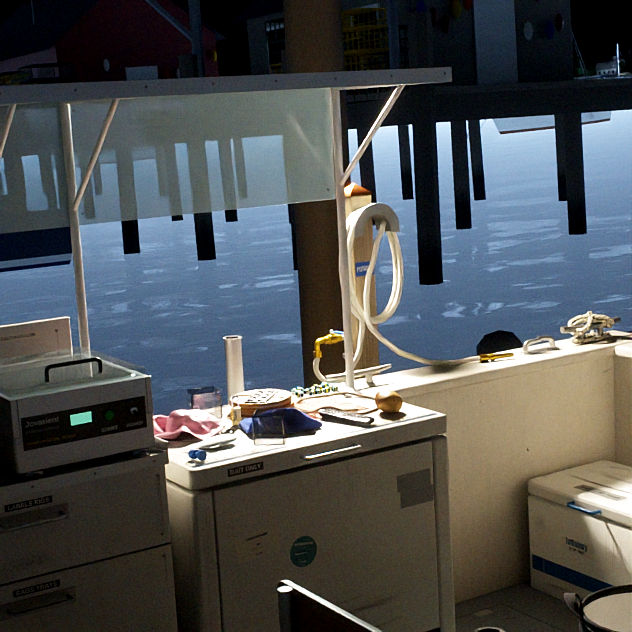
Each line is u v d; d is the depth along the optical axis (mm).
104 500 2937
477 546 4356
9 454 2860
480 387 4290
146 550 3008
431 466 3441
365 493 3332
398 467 3381
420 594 3466
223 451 3208
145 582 3015
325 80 3132
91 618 2950
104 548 2949
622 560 4028
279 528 3201
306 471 3226
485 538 4372
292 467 3205
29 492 2824
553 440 4494
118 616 2987
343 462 3285
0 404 2868
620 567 4039
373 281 4568
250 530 3156
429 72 3297
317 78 3119
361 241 4522
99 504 2931
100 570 2950
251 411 3540
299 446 3214
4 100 2711
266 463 3160
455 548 4305
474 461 4309
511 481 4408
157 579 3032
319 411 3484
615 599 3373
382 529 3374
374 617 3390
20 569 2845
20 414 2823
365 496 3333
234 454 3169
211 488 3111
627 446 4608
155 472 2999
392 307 4557
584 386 4547
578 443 4560
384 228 4479
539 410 4443
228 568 3133
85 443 2913
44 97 2757
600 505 4083
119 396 2946
